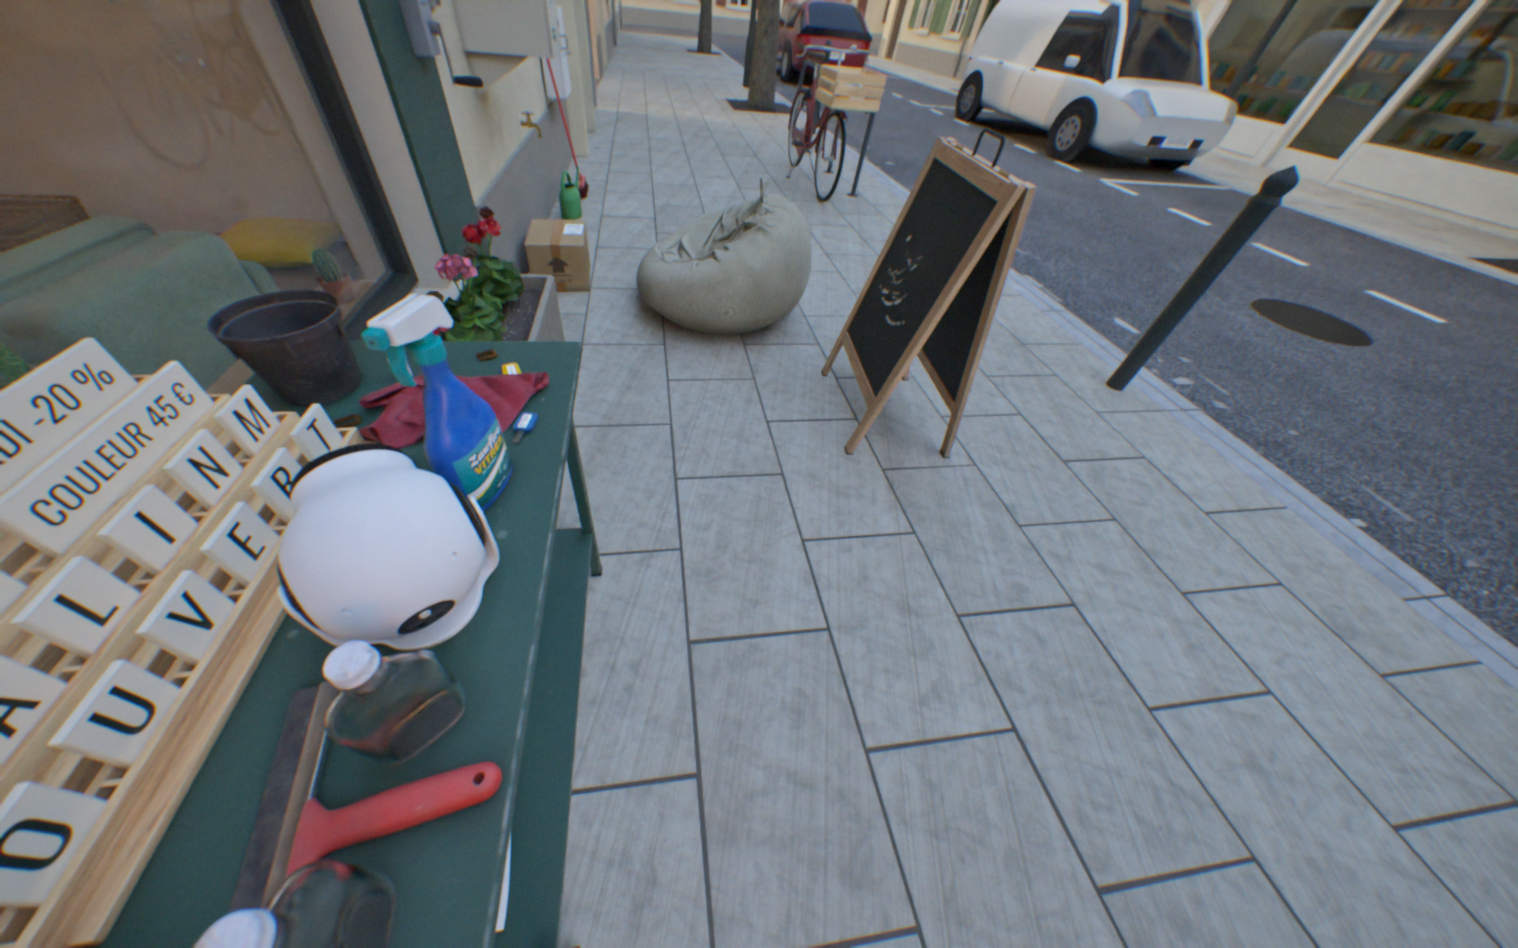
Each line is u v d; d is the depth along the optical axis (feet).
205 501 1.636
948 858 3.252
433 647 1.585
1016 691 4.116
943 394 6.052
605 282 9.090
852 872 3.155
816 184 14.350
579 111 14.671
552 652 3.349
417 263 5.561
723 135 19.702
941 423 6.772
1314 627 4.832
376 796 1.239
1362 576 5.374
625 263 9.795
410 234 5.335
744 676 4.015
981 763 3.691
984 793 3.547
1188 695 4.214
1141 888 3.225
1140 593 4.956
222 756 1.327
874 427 6.580
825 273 10.271
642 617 4.315
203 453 1.632
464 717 1.445
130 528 1.397
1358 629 4.861
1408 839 3.561
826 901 3.043
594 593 4.447
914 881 3.151
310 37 4.024
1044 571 5.052
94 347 1.652
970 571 4.975
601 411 6.340
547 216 11.045
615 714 3.721
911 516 5.459
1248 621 4.818
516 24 6.194
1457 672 4.599
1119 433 6.967
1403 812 3.688
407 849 1.220
